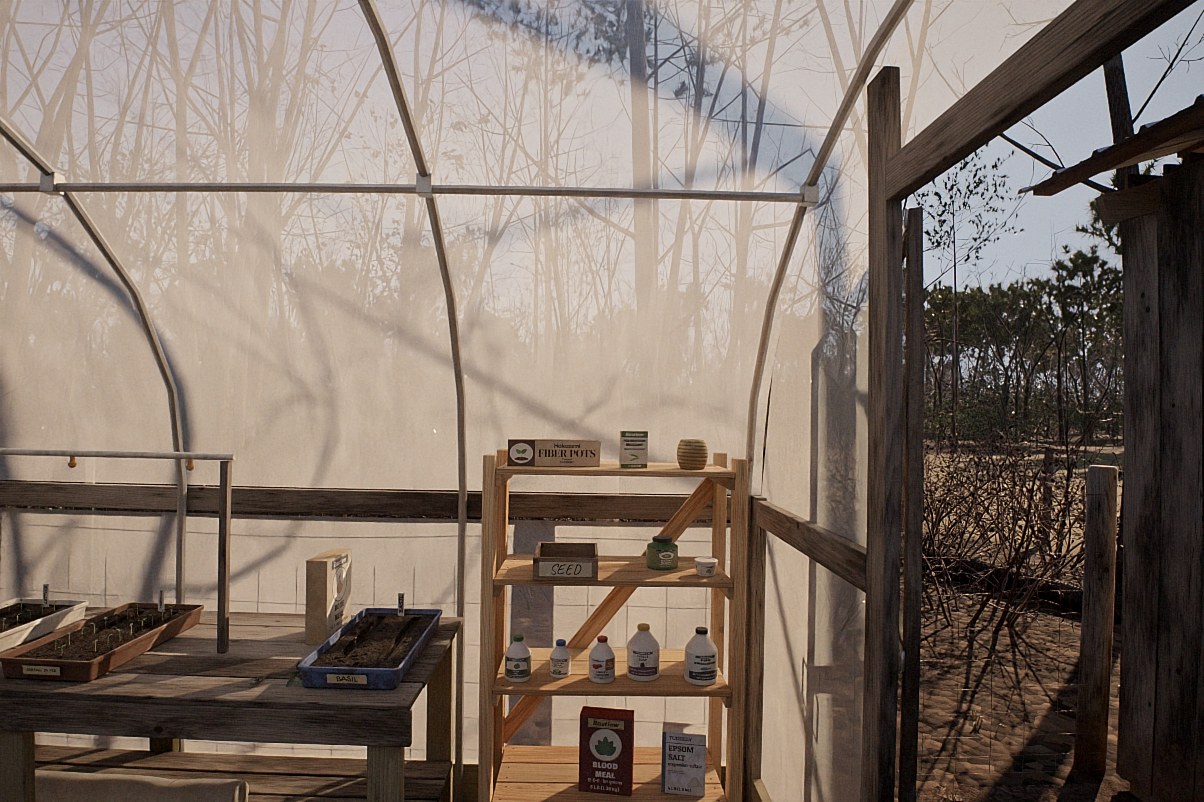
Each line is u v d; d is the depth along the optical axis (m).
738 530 1.977
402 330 12.385
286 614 2.305
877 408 1.408
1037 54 0.895
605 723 2.013
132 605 2.176
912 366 1.371
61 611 2.050
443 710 2.265
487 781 1.945
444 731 2.264
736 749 1.961
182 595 2.406
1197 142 2.798
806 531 1.848
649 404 8.837
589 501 2.470
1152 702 2.444
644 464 2.063
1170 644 2.378
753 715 2.372
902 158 1.304
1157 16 0.710
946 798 2.541
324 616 2.011
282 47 5.641
